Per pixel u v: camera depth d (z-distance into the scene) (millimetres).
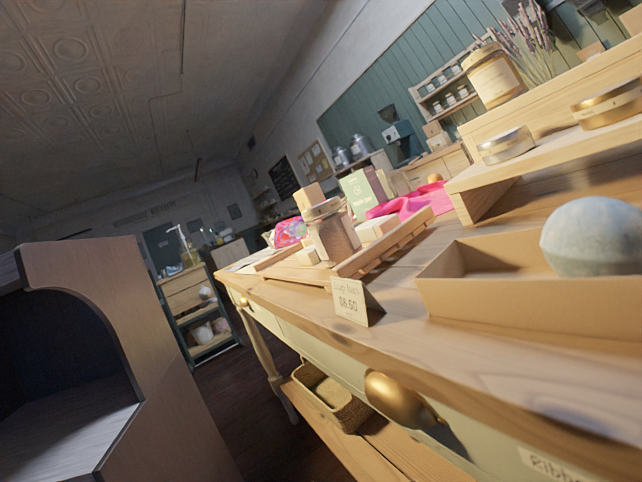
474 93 1775
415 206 638
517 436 92
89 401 527
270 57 3871
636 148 249
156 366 550
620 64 210
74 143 3661
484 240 202
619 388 70
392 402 199
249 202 7908
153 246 6735
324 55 3231
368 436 629
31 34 1866
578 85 250
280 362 1635
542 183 329
